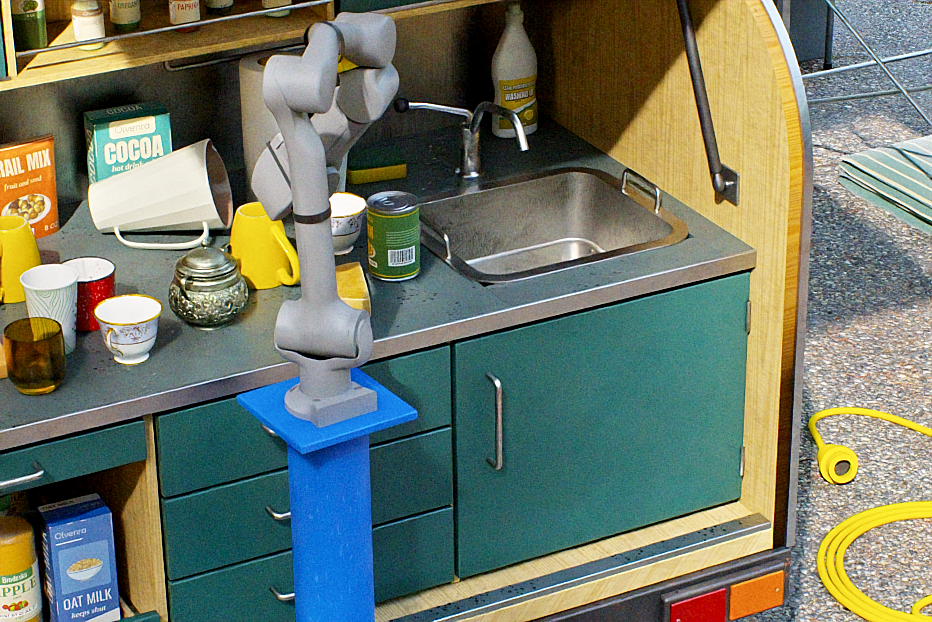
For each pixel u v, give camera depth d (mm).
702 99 3703
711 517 3873
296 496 3217
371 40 3113
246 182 3863
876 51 7125
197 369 3368
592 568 3718
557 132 4141
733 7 3619
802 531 4717
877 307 5598
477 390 3567
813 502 4815
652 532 3834
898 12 7431
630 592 3746
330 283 3094
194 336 3460
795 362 3717
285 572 3530
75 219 3833
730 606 3804
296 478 3204
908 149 6214
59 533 3430
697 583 3789
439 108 3906
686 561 3780
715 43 3684
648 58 3868
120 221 3736
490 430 3607
